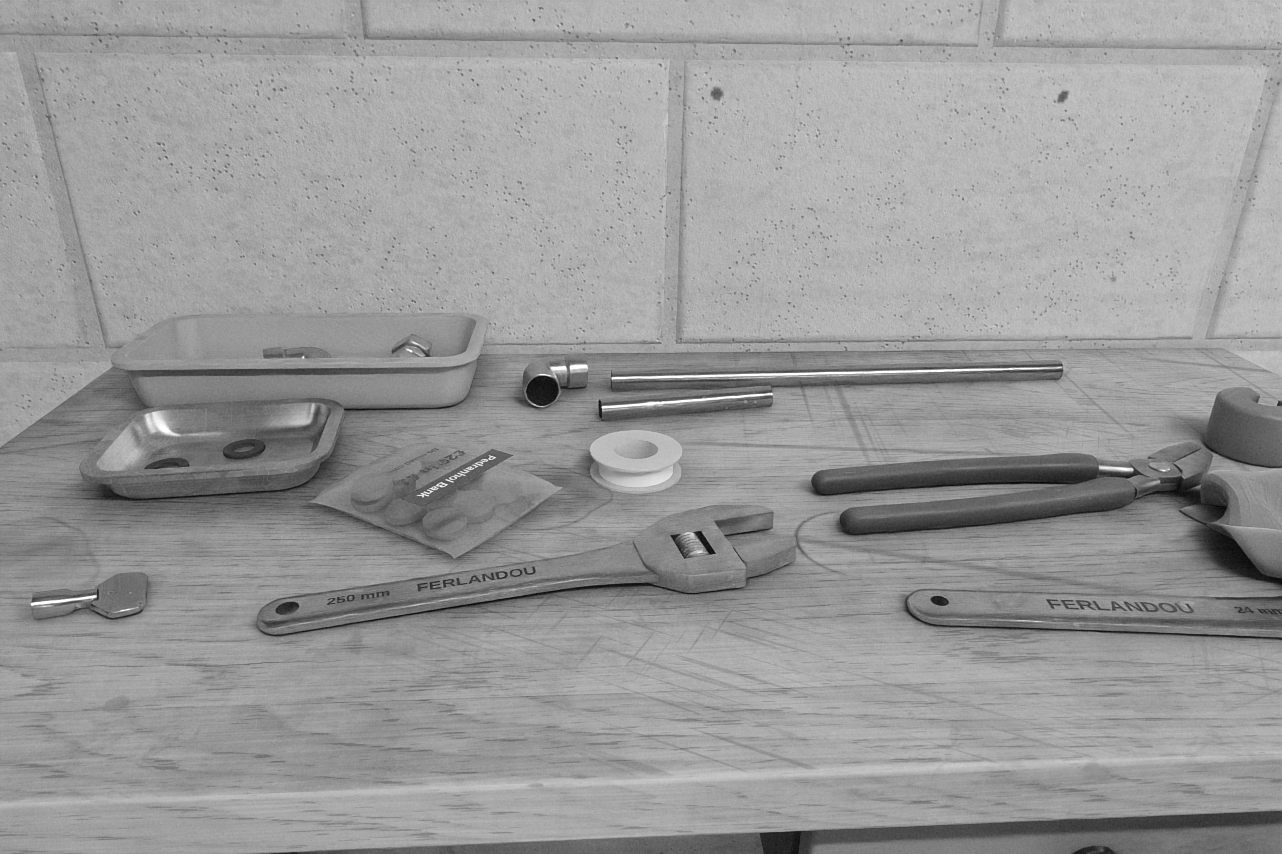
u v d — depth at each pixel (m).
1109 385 0.662
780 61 0.639
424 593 0.393
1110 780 0.322
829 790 0.315
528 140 0.648
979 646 0.377
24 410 0.709
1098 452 0.554
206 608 0.395
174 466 0.513
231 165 0.642
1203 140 0.677
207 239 0.663
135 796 0.299
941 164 0.673
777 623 0.390
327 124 0.635
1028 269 0.711
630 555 0.421
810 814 0.319
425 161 0.649
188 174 0.643
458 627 0.384
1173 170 0.685
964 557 0.441
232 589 0.408
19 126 0.624
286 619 0.377
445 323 0.669
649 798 0.311
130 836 0.304
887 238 0.694
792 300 0.710
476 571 0.410
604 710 0.338
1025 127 0.665
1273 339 0.753
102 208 0.649
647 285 0.697
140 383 0.579
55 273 0.667
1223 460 0.546
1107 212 0.696
